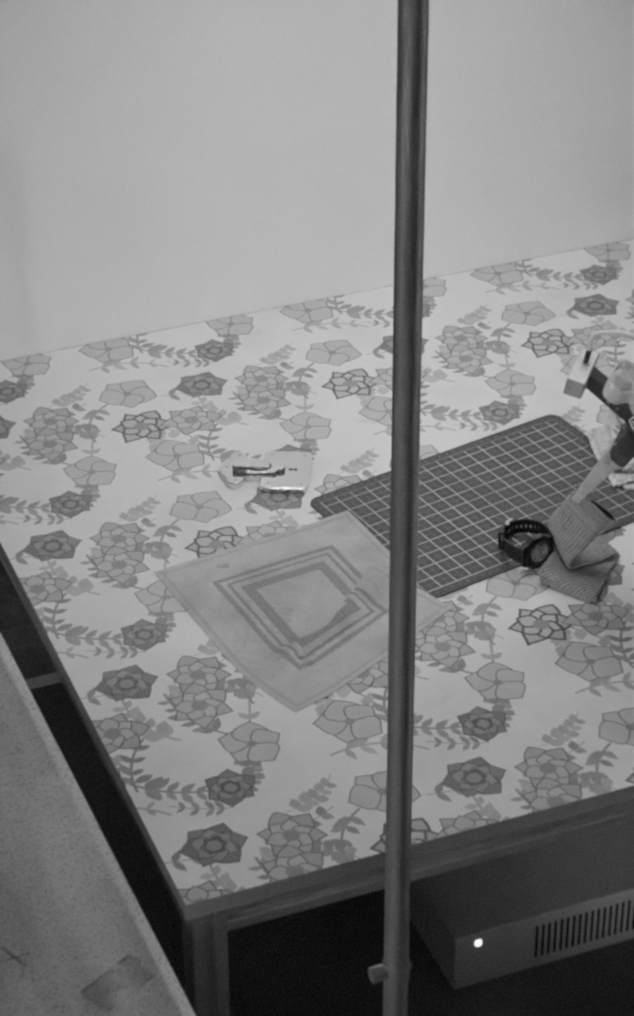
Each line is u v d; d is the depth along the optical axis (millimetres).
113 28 3757
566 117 4139
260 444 3769
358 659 3318
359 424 3815
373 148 4032
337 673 3292
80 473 3704
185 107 3870
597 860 3744
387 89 3986
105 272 3967
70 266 3938
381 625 3381
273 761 3144
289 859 2990
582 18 4052
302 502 3636
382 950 3730
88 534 3570
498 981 3675
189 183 3941
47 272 3929
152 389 3905
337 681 3277
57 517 3607
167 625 3386
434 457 3730
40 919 2961
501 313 4102
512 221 4206
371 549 3527
